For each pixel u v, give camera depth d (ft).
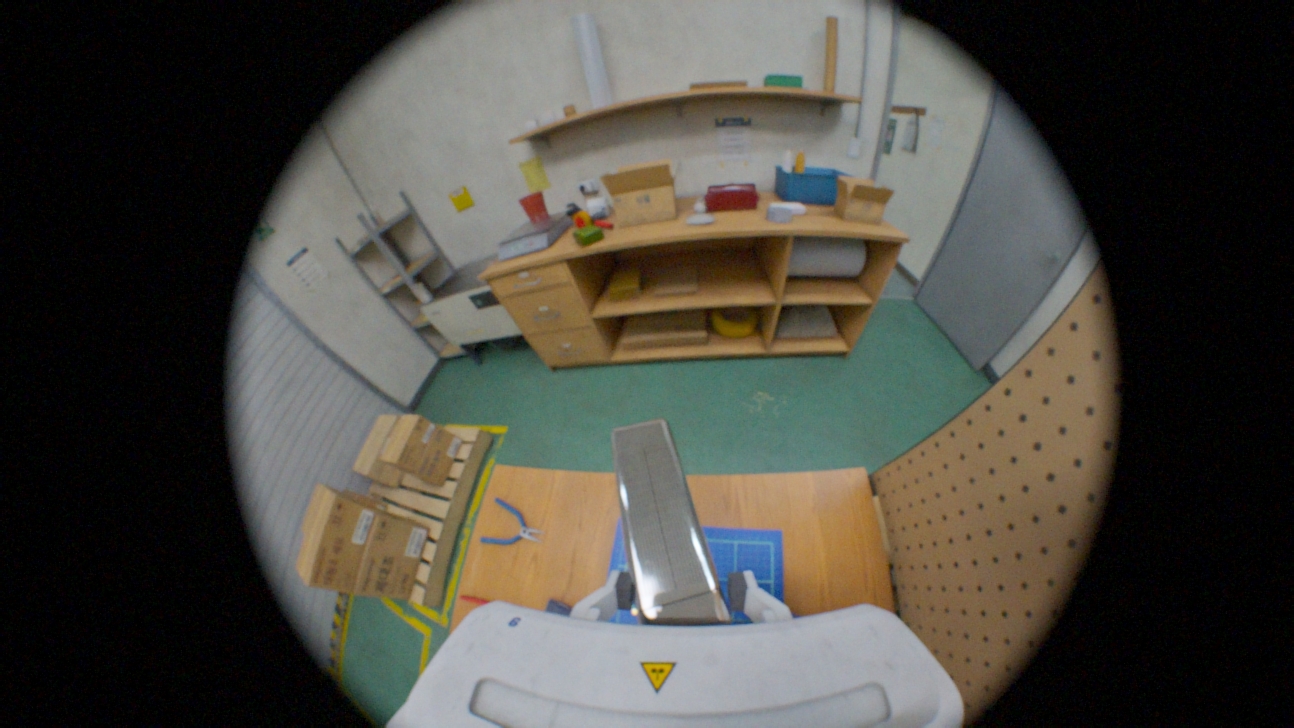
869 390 4.418
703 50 2.330
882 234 2.738
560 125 3.009
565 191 4.450
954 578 0.475
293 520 2.018
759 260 4.969
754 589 0.376
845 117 2.864
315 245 2.601
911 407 4.031
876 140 3.034
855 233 2.813
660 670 0.211
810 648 0.221
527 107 2.974
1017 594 0.244
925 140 3.981
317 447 2.921
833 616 0.265
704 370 5.292
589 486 1.249
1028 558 0.251
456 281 4.951
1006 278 2.886
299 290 2.467
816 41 1.885
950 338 4.808
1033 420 0.310
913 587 0.647
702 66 2.562
